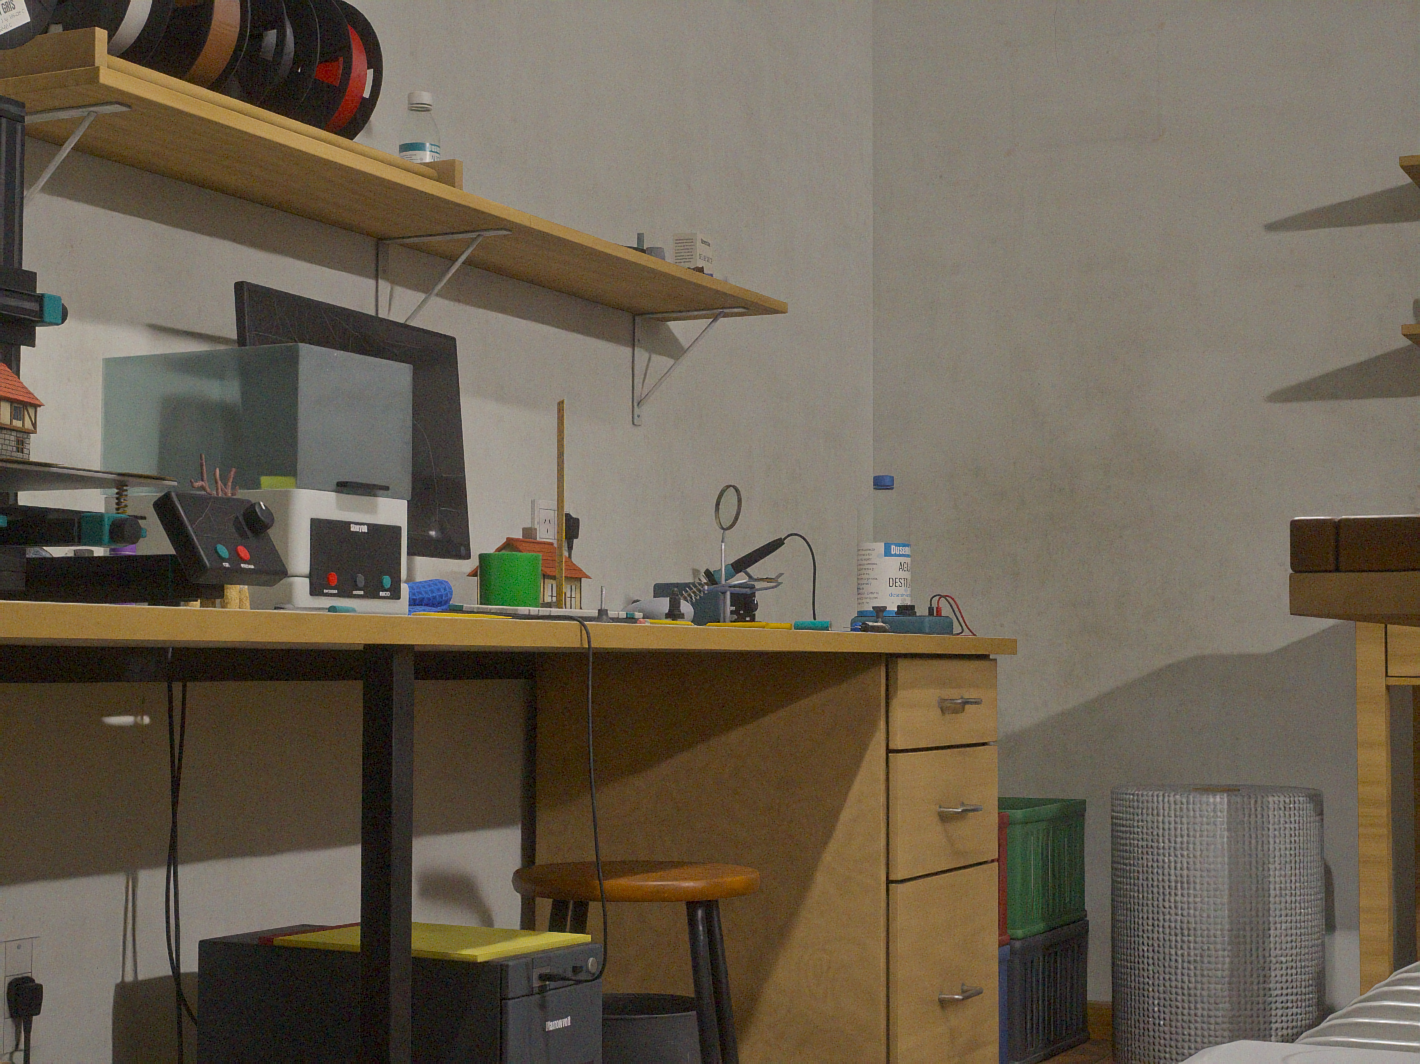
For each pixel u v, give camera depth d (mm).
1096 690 4581
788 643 2870
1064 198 4662
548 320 3614
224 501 2042
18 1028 2525
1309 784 4394
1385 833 3726
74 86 2352
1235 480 4484
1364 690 3751
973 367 4726
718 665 3367
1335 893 4363
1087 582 4600
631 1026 3061
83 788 2639
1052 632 4626
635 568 3855
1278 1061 572
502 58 3506
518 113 3545
